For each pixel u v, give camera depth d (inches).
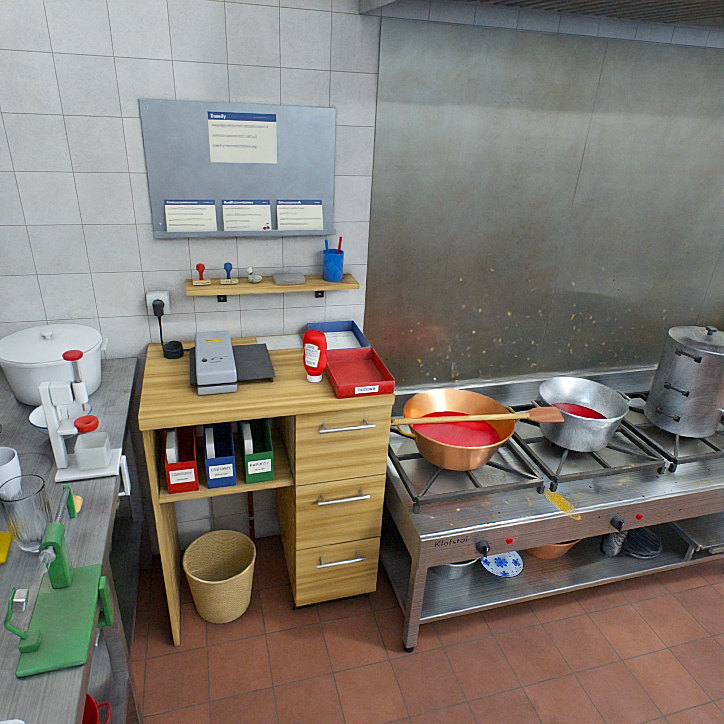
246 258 72.37
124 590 71.28
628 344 97.48
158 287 70.92
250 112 64.63
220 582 73.76
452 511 69.59
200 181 66.46
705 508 78.22
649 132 80.17
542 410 76.61
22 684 34.02
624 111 77.65
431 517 68.39
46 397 48.41
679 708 71.20
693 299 96.97
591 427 75.87
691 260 92.94
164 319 72.97
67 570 39.49
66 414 59.26
